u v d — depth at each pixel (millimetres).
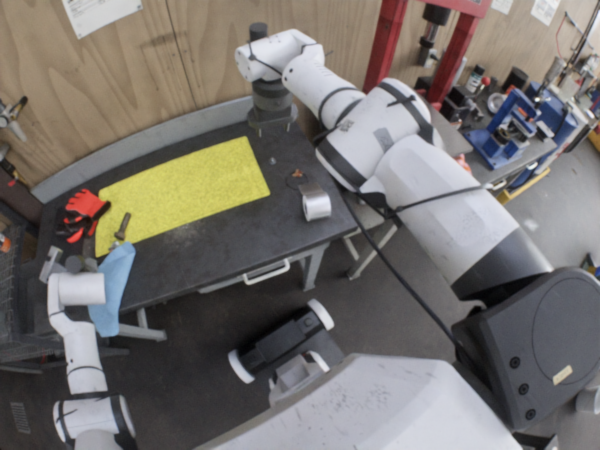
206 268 616
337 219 702
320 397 128
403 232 1696
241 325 1355
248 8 565
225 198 721
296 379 629
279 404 193
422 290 1484
